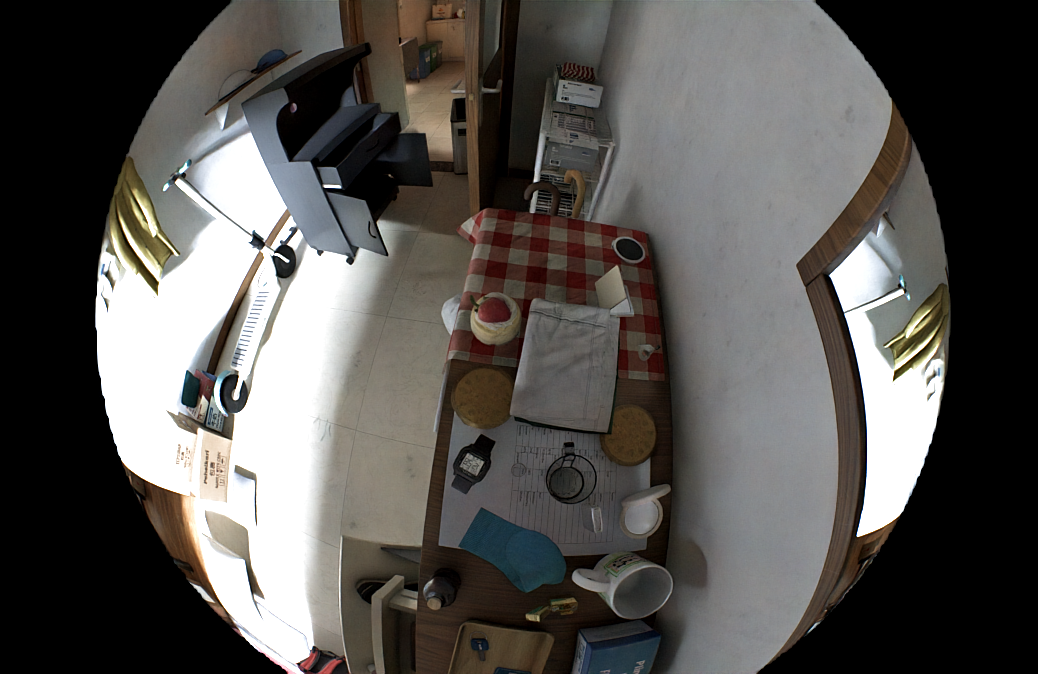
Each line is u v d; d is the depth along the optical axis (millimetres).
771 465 217
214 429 971
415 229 1799
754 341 292
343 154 1284
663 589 241
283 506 943
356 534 962
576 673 193
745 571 179
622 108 898
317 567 824
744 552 198
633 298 542
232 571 516
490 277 537
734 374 321
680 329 484
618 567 274
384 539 975
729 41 258
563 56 1286
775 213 257
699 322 425
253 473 980
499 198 1986
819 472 148
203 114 636
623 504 335
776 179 248
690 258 469
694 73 397
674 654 178
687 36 382
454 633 249
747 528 213
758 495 219
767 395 253
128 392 358
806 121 172
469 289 519
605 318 477
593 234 612
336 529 953
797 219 221
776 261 260
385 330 1457
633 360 482
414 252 1709
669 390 461
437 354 1422
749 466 251
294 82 703
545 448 406
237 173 1150
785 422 216
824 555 87
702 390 389
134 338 473
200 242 983
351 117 1205
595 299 533
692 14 331
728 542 232
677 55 448
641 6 588
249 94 943
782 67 173
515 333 471
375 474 1117
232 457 984
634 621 263
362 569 495
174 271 799
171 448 569
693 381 418
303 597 695
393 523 1020
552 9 1024
